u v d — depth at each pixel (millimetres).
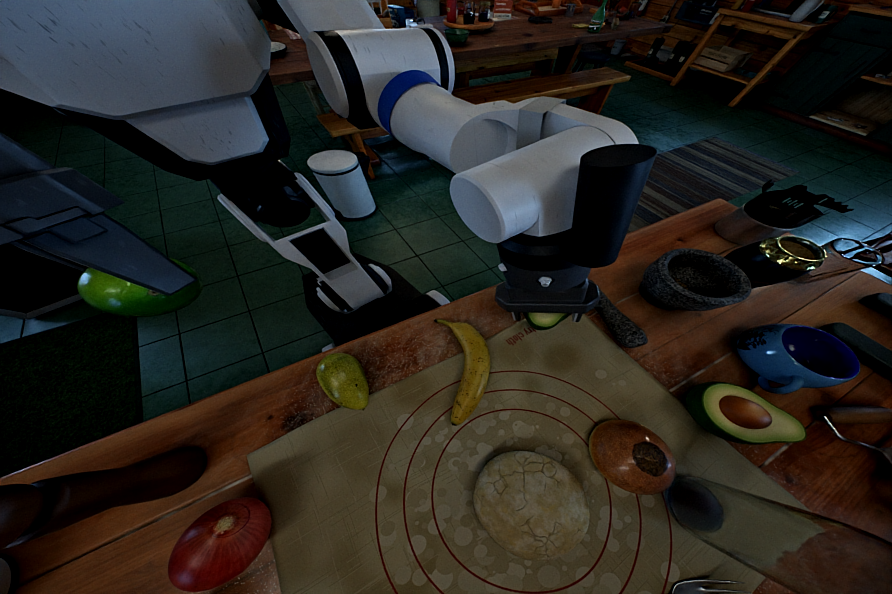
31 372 1161
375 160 2075
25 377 1148
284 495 291
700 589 255
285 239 586
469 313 424
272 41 1483
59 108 297
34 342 1236
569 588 256
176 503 286
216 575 214
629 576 261
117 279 158
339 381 313
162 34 267
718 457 320
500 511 262
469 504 290
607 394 358
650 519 285
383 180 2007
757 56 2904
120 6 241
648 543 275
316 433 324
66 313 1329
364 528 277
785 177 2145
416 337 399
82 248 136
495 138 226
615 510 289
